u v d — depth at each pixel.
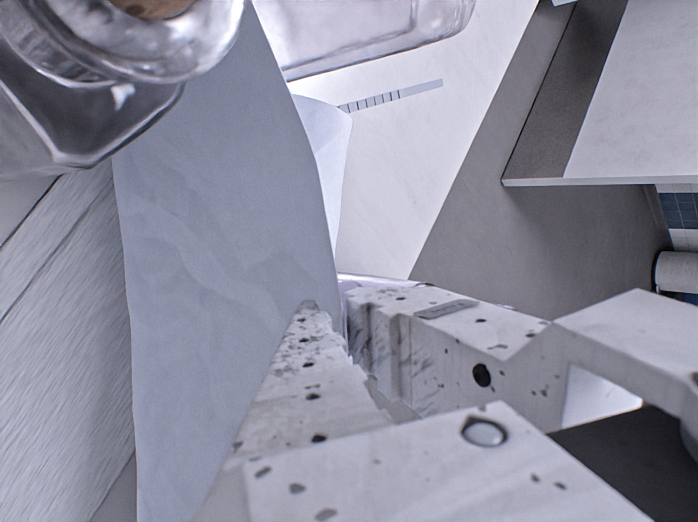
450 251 1.904
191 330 0.155
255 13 0.105
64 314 0.185
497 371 0.073
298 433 0.061
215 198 0.135
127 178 0.160
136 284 0.169
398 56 0.297
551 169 1.964
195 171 0.137
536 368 0.066
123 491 0.208
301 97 0.223
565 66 2.234
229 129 0.123
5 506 0.177
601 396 0.066
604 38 2.186
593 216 2.816
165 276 0.158
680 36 1.945
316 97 0.258
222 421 0.149
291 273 0.126
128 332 0.202
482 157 1.994
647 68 1.956
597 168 1.842
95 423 0.196
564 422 0.063
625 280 3.285
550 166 1.975
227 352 0.147
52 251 0.181
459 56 0.337
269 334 0.136
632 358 0.052
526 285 2.344
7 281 0.172
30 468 0.181
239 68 0.114
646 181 1.727
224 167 0.129
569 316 0.062
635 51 2.041
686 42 1.912
